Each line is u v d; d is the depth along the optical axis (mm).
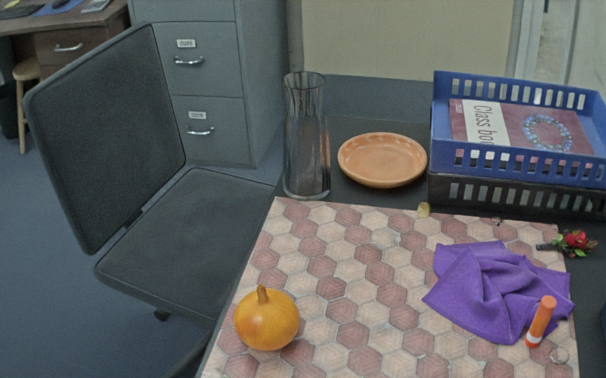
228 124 2137
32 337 1519
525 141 854
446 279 713
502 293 672
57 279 1741
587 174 798
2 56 2530
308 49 2335
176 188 1390
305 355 636
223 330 670
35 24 1885
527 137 864
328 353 637
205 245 1214
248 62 1983
